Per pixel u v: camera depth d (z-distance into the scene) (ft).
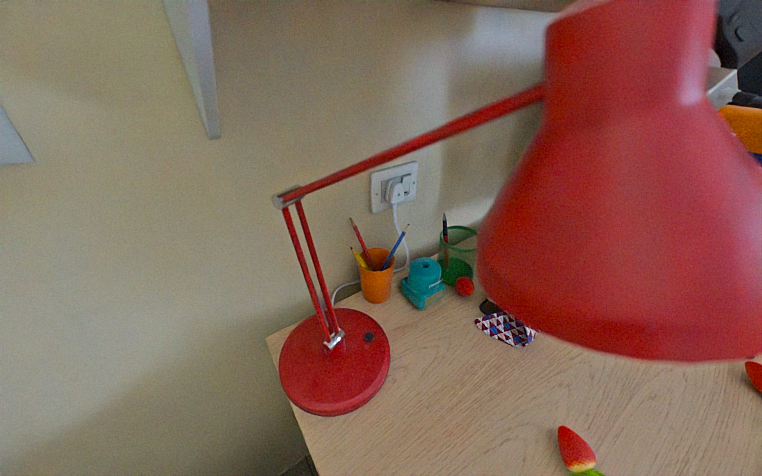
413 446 1.166
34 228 0.949
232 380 1.805
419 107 1.641
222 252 1.367
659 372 1.445
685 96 0.328
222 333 1.590
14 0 0.728
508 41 1.803
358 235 1.685
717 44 0.984
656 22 0.302
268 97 1.168
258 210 1.372
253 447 2.291
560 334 0.392
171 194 1.131
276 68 1.136
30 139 0.853
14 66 0.776
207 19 0.574
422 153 1.830
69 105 0.866
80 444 1.411
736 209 0.314
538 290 0.397
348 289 2.044
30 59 0.785
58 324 1.118
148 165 1.046
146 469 1.740
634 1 0.301
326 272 1.836
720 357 0.320
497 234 0.480
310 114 1.300
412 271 1.660
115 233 1.085
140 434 1.592
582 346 0.377
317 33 1.161
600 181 0.355
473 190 2.378
